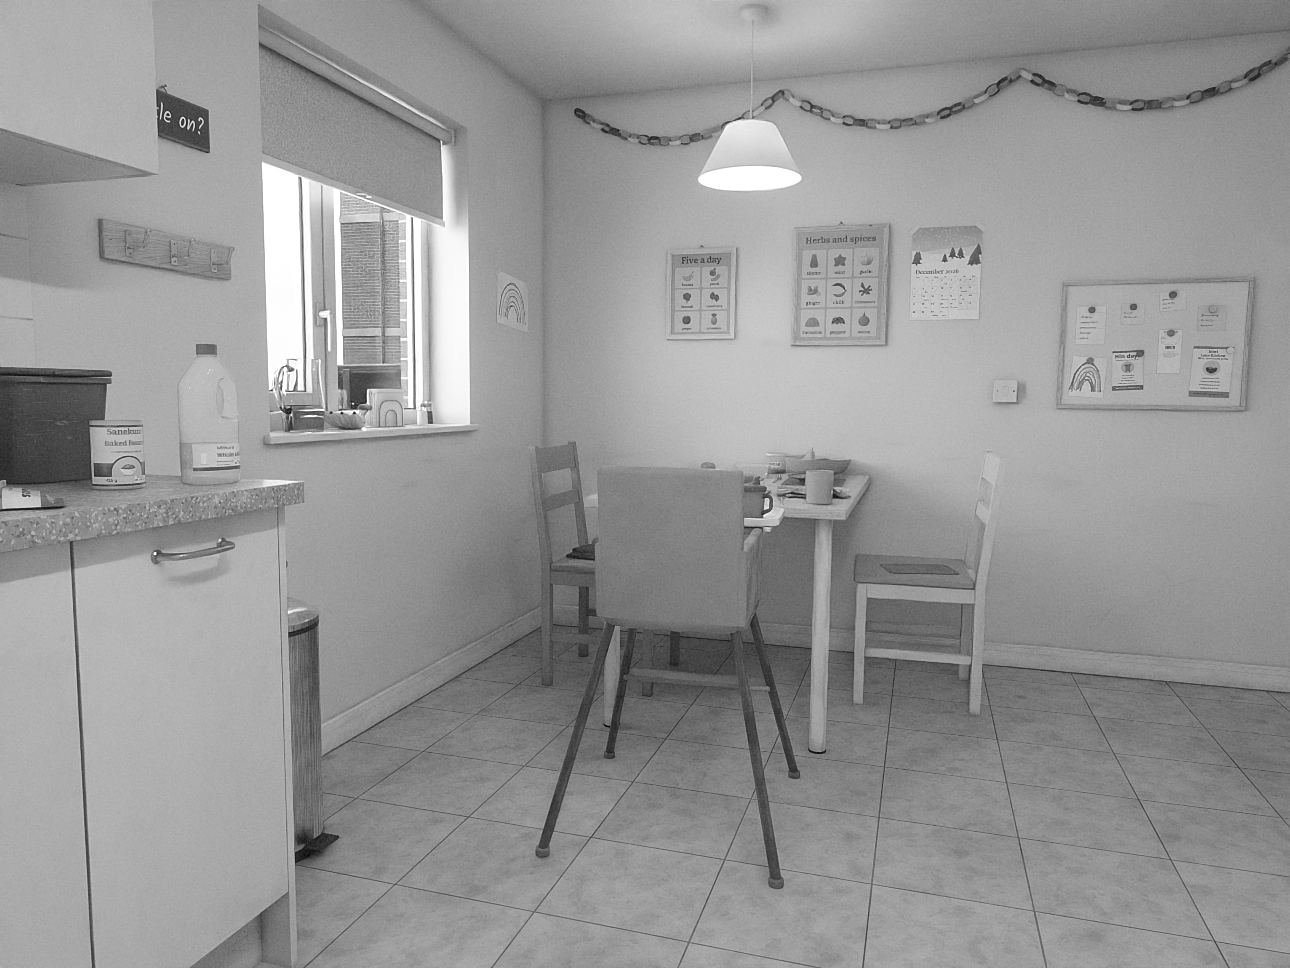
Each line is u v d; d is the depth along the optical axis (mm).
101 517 1187
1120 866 2050
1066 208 3377
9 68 1338
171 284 2050
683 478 2000
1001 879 1989
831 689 3275
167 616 1348
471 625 3501
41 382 1461
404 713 2983
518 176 3744
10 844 1126
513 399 3781
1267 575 3287
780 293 3722
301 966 1661
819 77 3600
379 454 2862
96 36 1474
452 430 3251
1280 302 3199
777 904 1881
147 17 1568
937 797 2396
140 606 1300
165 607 1344
